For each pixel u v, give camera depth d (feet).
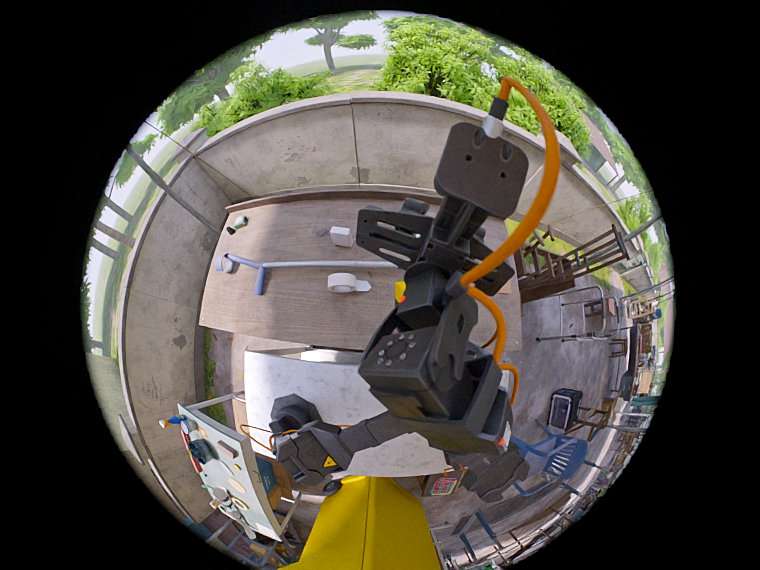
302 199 2.411
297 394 1.846
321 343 2.036
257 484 1.817
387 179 4.771
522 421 4.054
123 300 1.146
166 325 2.799
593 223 3.388
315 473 0.645
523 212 4.866
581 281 5.092
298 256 2.245
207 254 4.424
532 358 4.492
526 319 4.744
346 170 4.416
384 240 0.541
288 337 2.043
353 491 3.012
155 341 2.302
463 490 3.544
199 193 3.240
